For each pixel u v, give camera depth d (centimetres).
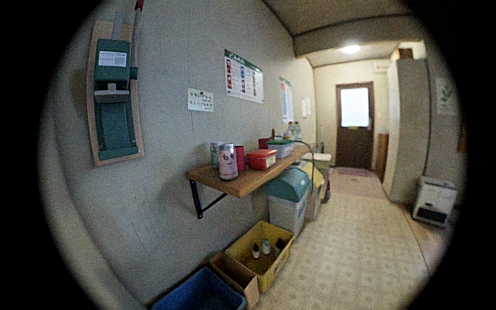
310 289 61.0
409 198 110.2
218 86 68.3
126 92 24.7
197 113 60.1
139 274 37.4
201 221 65.0
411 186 107.9
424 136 91.6
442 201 61.5
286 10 108.7
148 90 41.2
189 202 59.4
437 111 75.1
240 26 75.9
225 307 54.2
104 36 22.8
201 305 54.2
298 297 57.4
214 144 56.1
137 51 33.3
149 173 44.6
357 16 97.2
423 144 93.6
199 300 54.5
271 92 115.3
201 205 65.0
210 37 59.2
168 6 37.8
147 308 35.8
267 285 62.9
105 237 29.9
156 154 46.5
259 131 103.4
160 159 48.0
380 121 206.1
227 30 67.5
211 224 70.5
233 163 43.0
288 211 97.3
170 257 50.1
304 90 205.1
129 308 22.3
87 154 27.0
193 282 53.6
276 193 99.0
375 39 98.8
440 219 60.8
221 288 54.5
